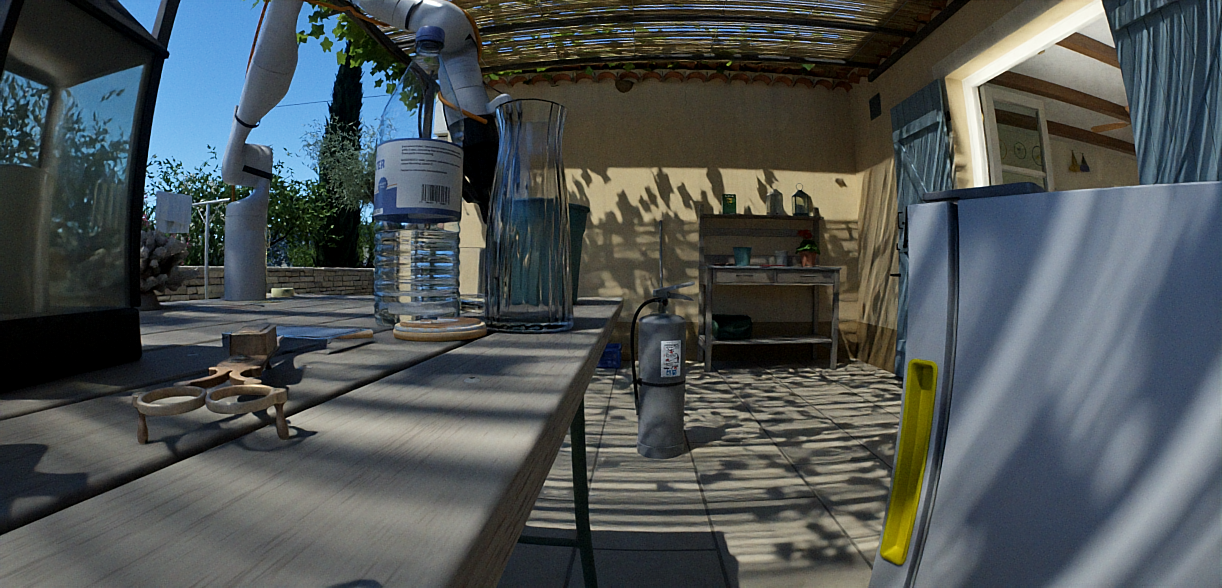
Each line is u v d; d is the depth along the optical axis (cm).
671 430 192.1
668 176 415.0
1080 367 22.8
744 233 408.9
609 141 417.4
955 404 32.3
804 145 405.8
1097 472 20.5
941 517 32.1
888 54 313.0
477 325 35.8
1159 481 16.0
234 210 75.5
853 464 172.2
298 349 26.0
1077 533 20.9
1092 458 21.1
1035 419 25.7
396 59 311.5
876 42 298.7
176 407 9.3
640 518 140.6
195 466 8.9
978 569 27.9
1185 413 15.0
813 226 406.3
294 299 83.6
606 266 421.1
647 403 193.3
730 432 223.6
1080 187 395.4
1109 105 263.3
